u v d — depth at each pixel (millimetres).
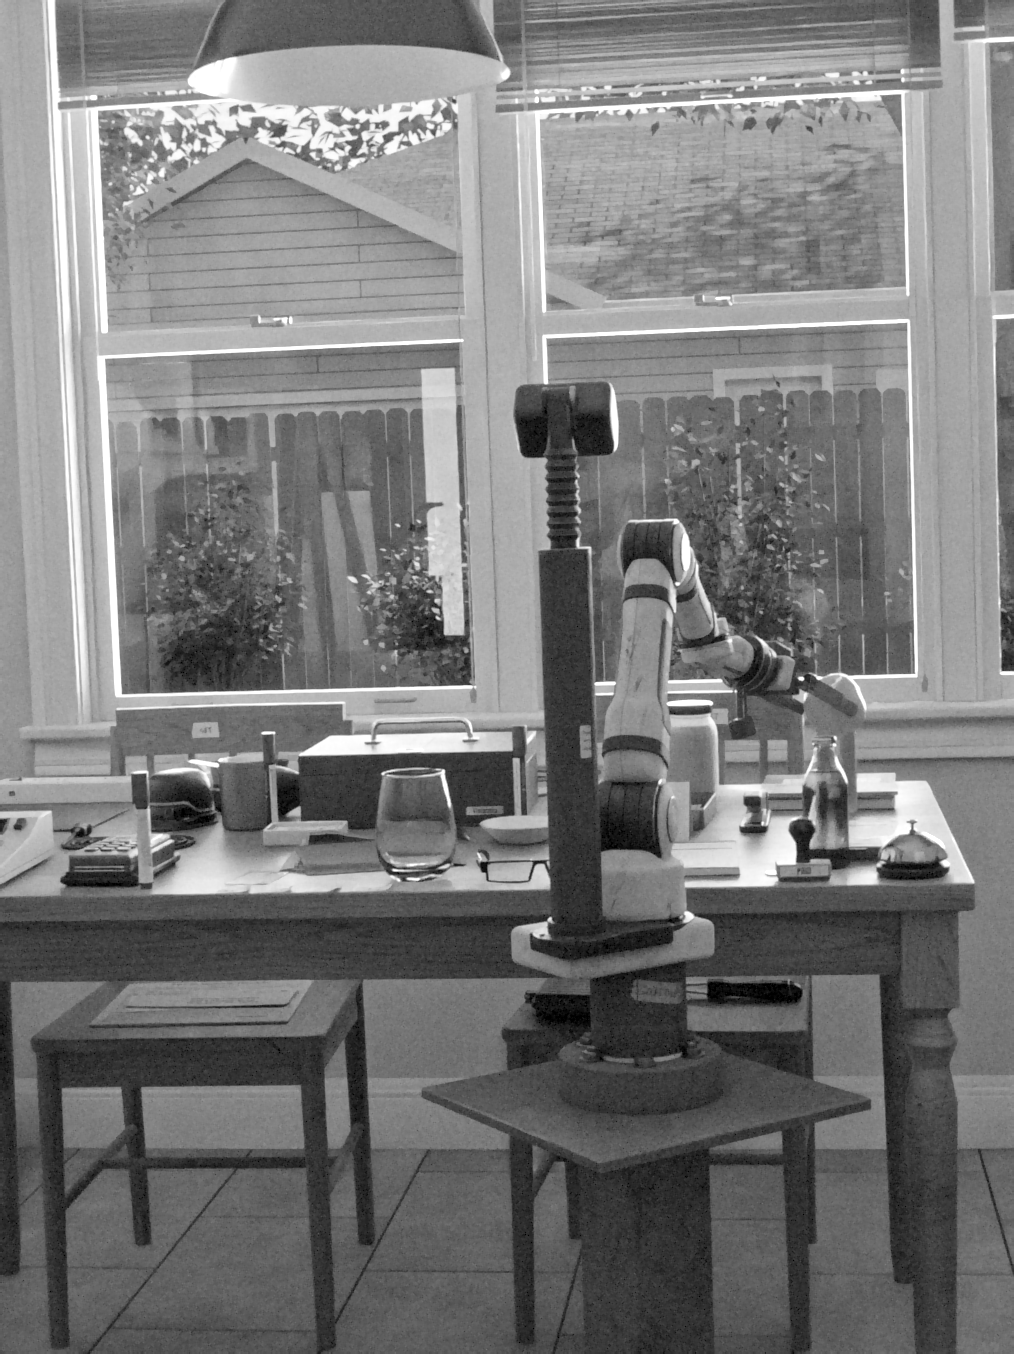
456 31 2751
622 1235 2274
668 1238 2280
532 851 2785
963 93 3860
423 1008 4066
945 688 3950
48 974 2641
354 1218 3696
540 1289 3335
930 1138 2509
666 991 2263
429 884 2575
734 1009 3153
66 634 4079
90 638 4131
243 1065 3116
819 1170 3862
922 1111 2509
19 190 4009
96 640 4145
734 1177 3841
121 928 2625
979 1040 3946
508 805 3002
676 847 2710
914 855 2490
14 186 4009
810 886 2481
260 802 3044
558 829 2183
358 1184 3546
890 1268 3366
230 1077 3119
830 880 2506
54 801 3398
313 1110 3102
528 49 3886
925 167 3873
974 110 3901
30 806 3375
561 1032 3069
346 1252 3530
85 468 4106
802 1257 3046
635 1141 2142
